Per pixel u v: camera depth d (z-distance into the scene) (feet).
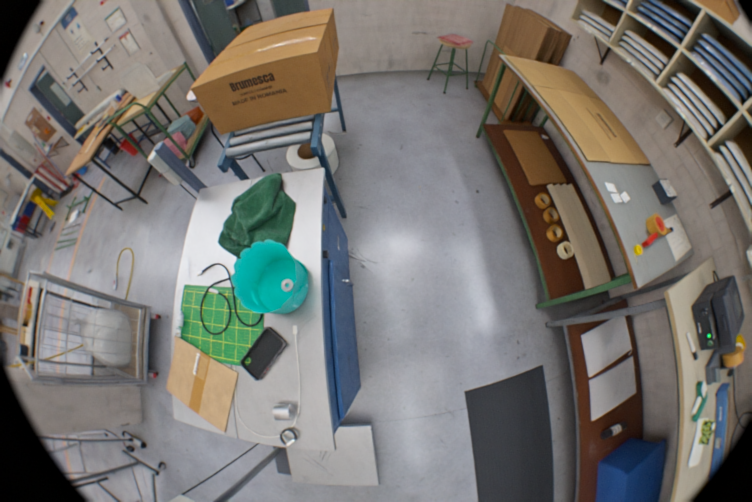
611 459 1.674
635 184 2.435
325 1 5.310
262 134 3.004
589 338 3.071
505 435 2.957
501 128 5.725
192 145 5.875
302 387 1.595
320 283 2.028
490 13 5.890
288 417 1.358
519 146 5.340
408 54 7.543
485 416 3.188
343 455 2.692
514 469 2.540
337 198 4.391
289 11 14.112
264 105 2.793
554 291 3.715
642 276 1.786
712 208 1.495
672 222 2.110
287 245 2.196
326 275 2.515
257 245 1.805
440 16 6.135
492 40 6.915
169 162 2.102
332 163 5.450
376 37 6.797
